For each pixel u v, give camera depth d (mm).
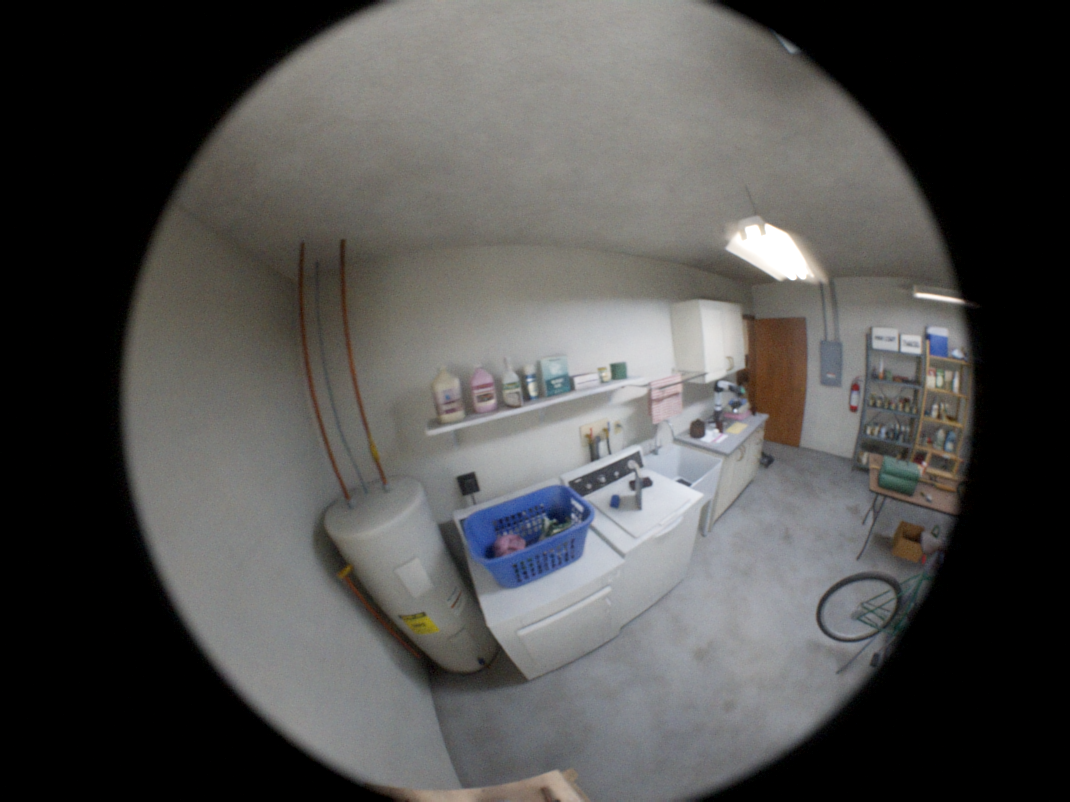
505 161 603
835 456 1992
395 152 410
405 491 970
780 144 292
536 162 633
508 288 1408
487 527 1144
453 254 1238
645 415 2030
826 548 1005
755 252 837
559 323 1582
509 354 1467
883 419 1222
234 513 285
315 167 295
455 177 631
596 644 1071
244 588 187
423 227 916
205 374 254
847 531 968
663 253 1748
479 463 1466
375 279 1072
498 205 894
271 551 390
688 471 2030
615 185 808
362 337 1091
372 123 264
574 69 234
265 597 250
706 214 1000
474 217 955
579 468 1636
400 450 1252
